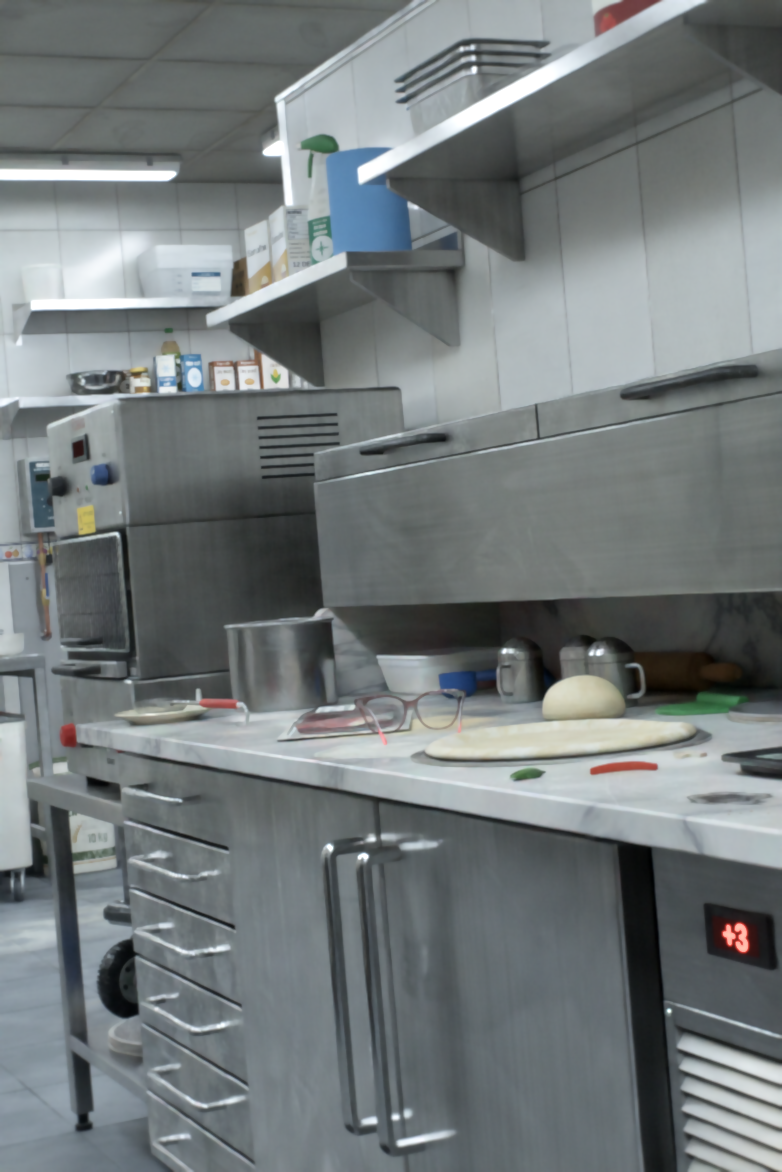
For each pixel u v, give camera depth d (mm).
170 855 2922
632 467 2371
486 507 2727
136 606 3420
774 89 2475
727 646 2785
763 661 2708
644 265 3013
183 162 7580
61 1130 3950
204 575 3474
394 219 3559
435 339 3688
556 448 2536
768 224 2717
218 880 2730
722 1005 1593
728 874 1570
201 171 7772
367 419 3615
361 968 2239
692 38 2428
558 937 1805
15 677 7610
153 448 3440
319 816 2319
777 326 2717
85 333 7763
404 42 3707
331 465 3226
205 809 2756
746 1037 1565
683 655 2750
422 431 2903
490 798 1811
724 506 2201
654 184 2969
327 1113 2372
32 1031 4868
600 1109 1759
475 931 1962
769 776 1717
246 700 3058
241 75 6339
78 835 7484
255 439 3521
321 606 3567
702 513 2242
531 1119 1883
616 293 3093
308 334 4170
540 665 2812
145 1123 3950
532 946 1853
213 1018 2798
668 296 2959
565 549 2535
